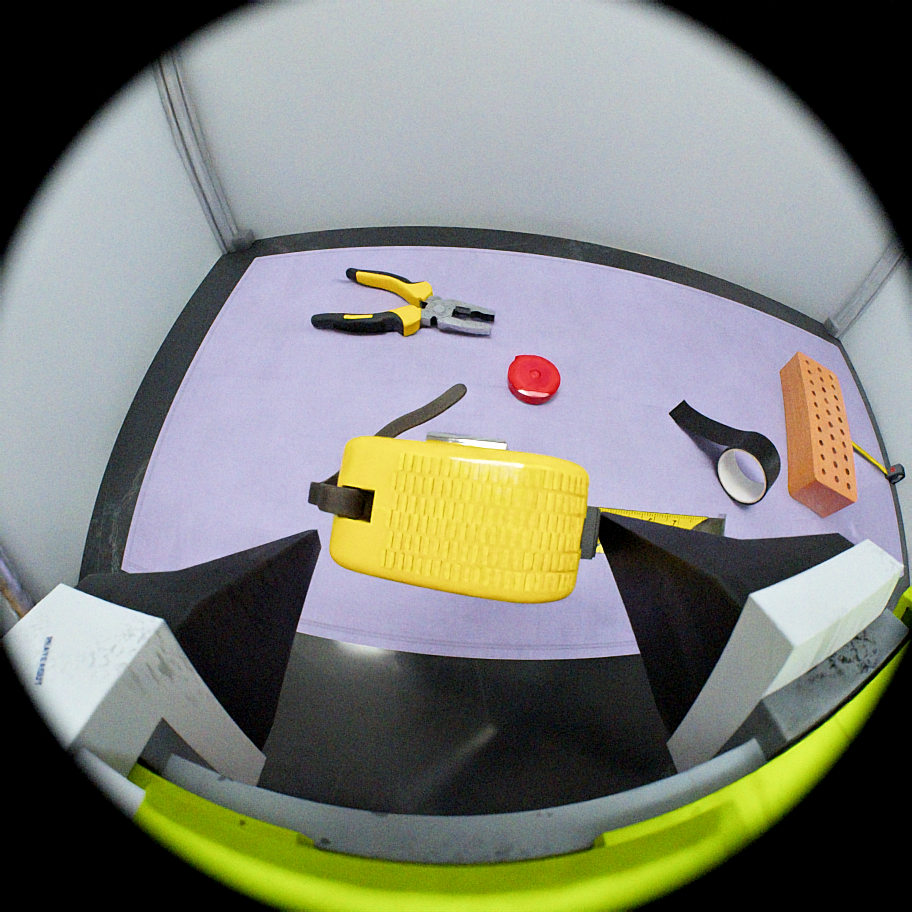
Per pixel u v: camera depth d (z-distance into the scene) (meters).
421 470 0.072
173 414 0.335
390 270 0.428
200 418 0.332
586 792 0.186
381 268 0.430
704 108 0.224
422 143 0.355
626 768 0.193
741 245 0.394
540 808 0.182
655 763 0.192
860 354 0.384
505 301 0.401
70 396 0.237
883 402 0.330
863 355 0.375
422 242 0.459
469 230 0.475
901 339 0.258
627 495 0.300
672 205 0.377
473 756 0.207
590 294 0.414
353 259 0.442
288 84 0.253
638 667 0.235
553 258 0.446
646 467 0.311
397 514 0.071
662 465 0.312
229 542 0.277
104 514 0.279
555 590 0.067
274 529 0.284
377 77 0.263
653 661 0.058
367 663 0.240
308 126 0.318
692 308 0.417
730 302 0.435
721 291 0.448
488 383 0.349
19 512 0.163
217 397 0.344
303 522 0.287
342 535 0.074
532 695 0.230
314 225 0.475
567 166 0.365
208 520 0.284
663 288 0.432
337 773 0.195
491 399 0.341
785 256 0.372
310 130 0.325
